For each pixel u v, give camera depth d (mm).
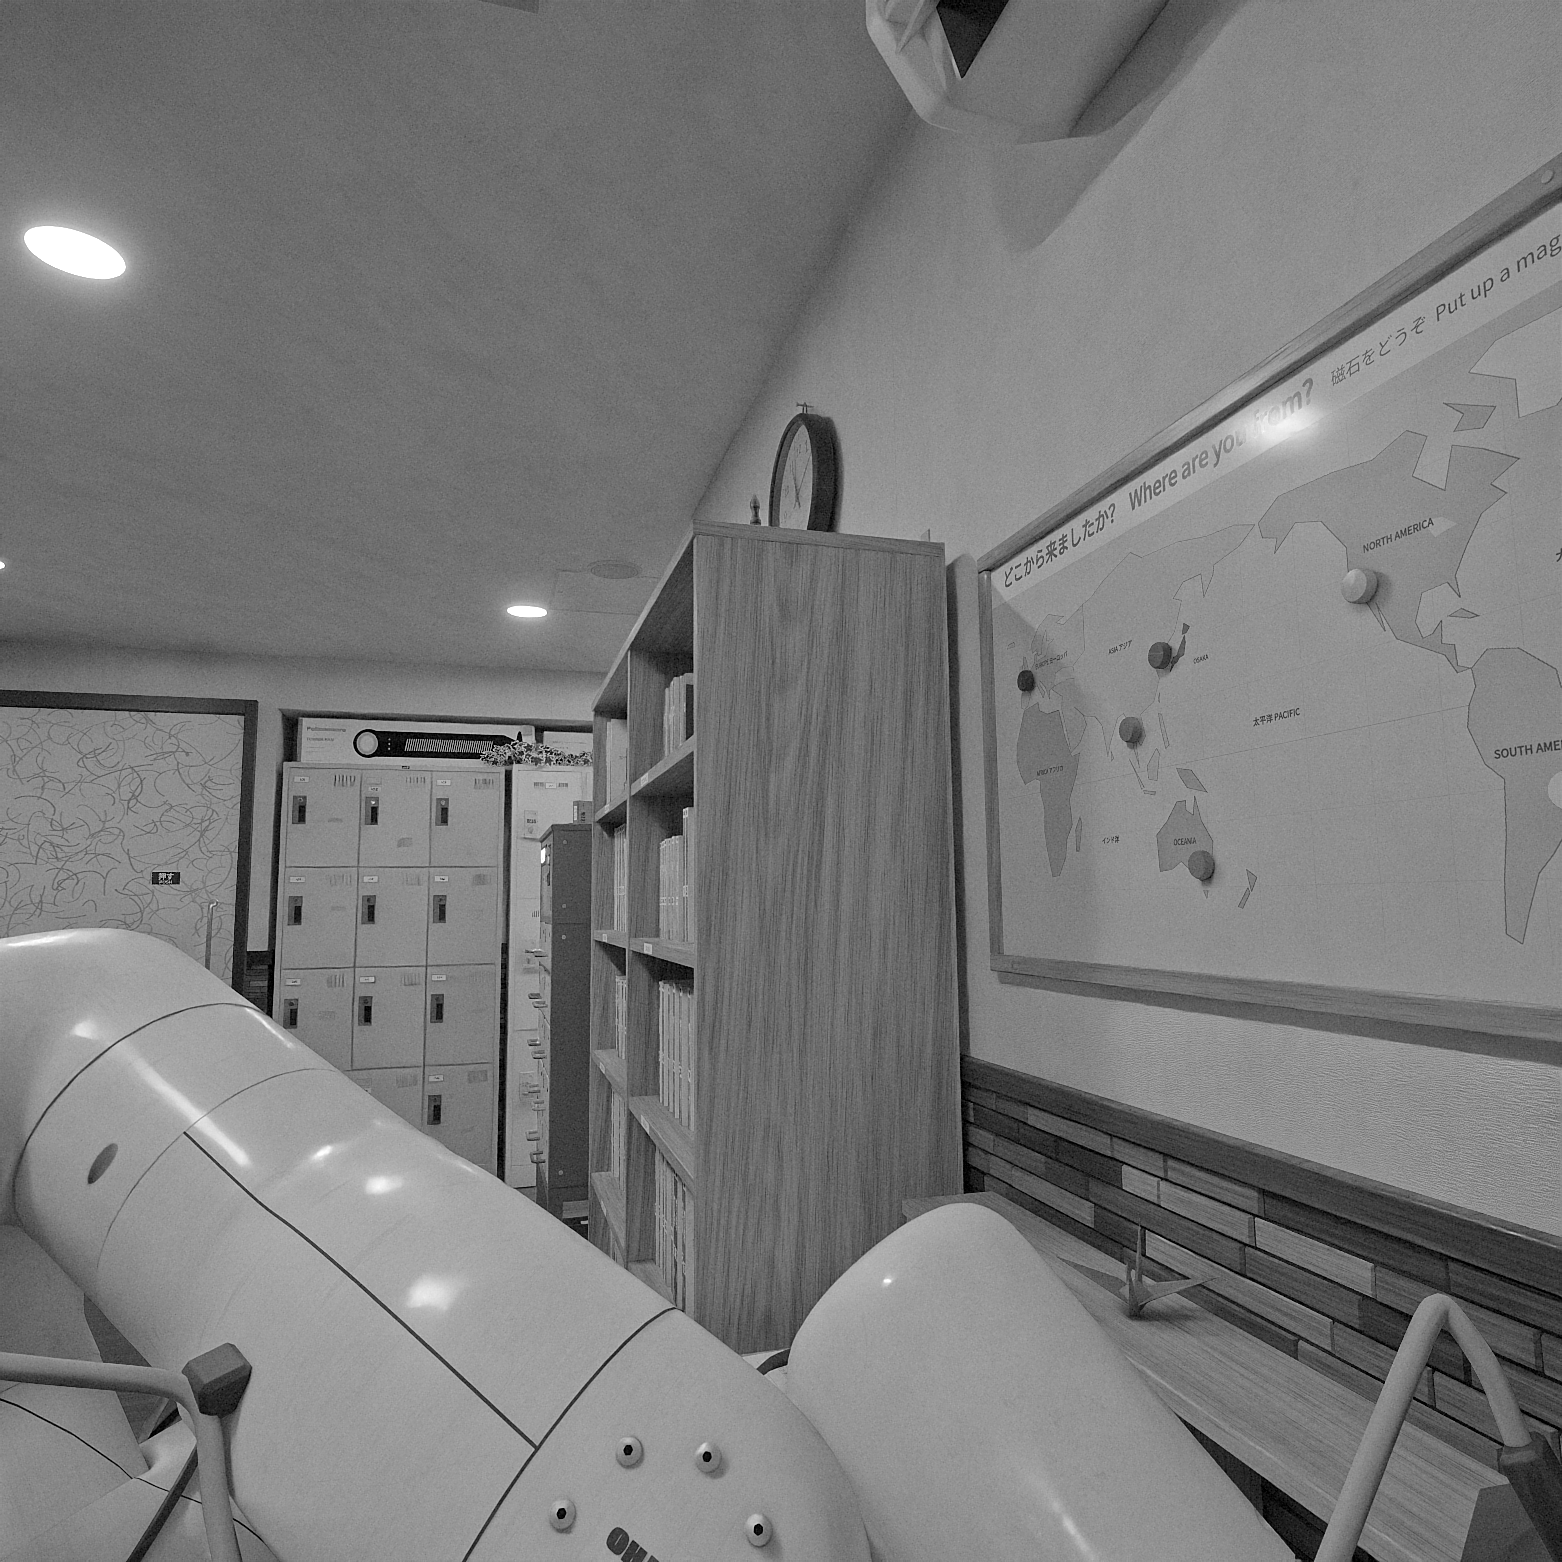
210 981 337
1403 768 623
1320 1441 584
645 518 2882
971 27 896
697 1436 187
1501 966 561
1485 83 590
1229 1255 758
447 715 4576
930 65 957
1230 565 772
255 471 2545
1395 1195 616
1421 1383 604
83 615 3773
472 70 1331
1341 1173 661
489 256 1712
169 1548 372
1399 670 627
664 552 3163
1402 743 624
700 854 1099
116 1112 282
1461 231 585
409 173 1517
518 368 2070
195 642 4172
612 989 2108
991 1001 1134
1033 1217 1002
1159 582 853
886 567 1198
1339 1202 655
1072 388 1002
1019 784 1069
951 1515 222
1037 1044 1039
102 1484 371
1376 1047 647
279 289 1798
